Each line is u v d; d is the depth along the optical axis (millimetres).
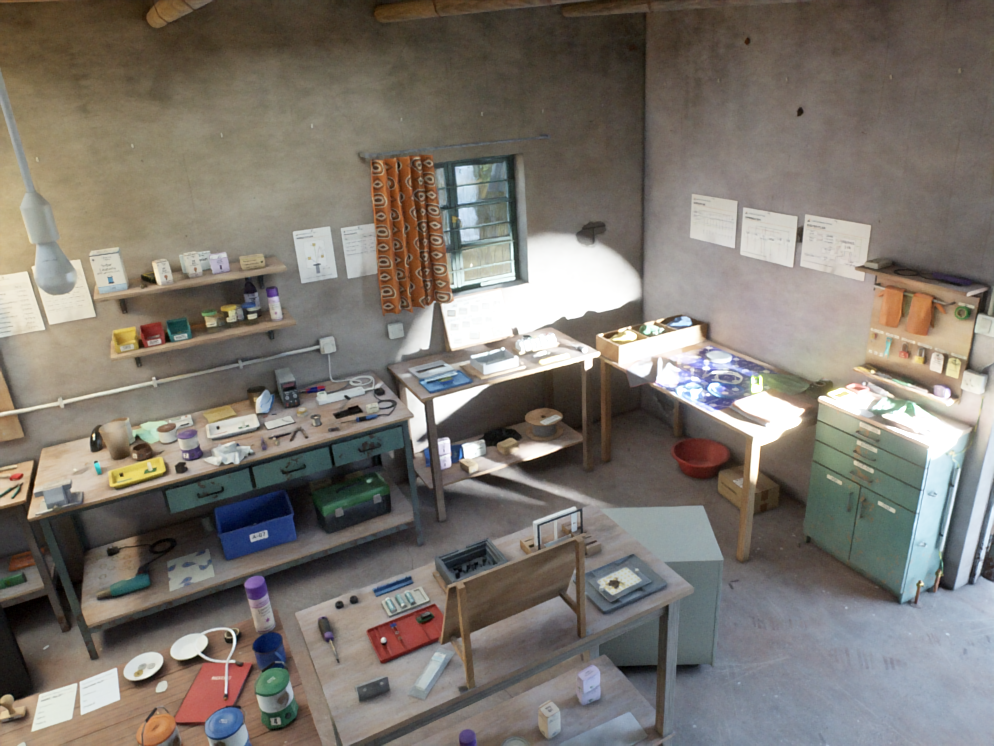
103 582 3597
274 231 3846
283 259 3915
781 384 3961
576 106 4479
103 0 3168
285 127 3708
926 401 3383
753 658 3162
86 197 3379
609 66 4502
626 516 3183
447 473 4430
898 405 3402
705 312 4652
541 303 4820
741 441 4619
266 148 3695
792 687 2999
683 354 4460
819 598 3491
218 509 3893
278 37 3557
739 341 4431
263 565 3664
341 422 3675
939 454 3130
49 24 3102
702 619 2986
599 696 2757
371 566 3928
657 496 4416
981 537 3414
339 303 4146
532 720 2687
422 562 3938
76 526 3802
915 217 3224
